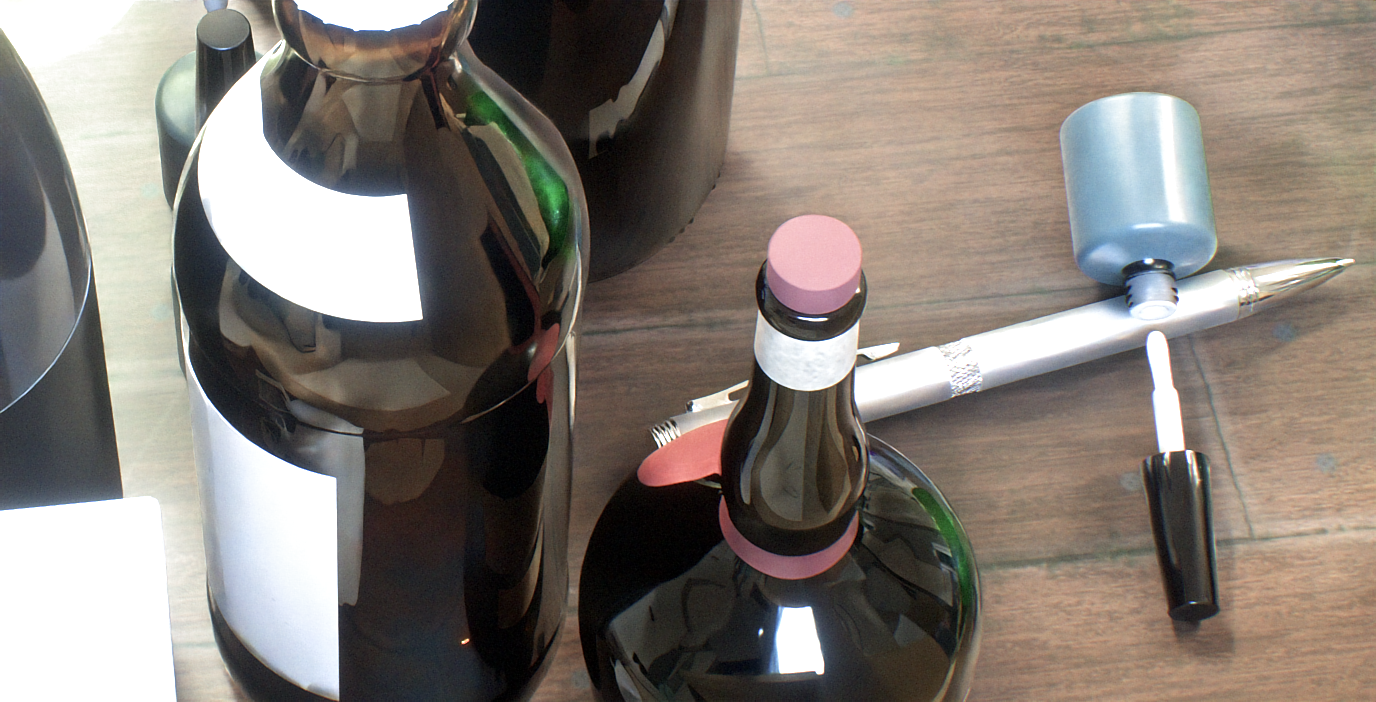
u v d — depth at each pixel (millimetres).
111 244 670
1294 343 650
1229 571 622
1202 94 685
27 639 320
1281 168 674
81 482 571
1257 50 691
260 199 494
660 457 544
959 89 687
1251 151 677
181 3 706
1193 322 645
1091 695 608
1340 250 662
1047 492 632
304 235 490
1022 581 622
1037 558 624
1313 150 676
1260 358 648
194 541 631
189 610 622
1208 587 609
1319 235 664
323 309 494
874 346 652
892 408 637
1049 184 673
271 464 526
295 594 555
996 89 687
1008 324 654
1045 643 614
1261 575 621
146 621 321
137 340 657
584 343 654
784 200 673
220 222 501
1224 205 669
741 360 651
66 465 561
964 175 675
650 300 659
